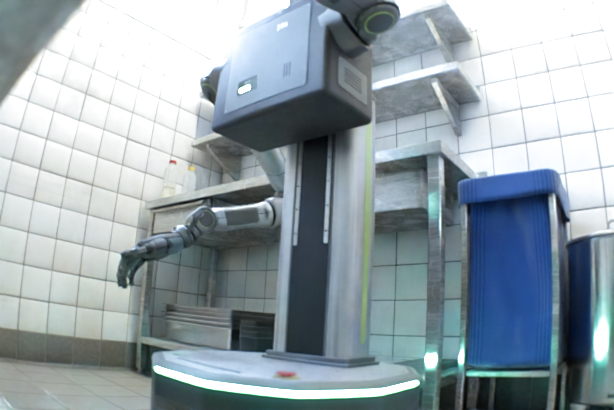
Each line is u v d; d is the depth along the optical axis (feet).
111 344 6.714
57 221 6.267
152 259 3.739
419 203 4.629
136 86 7.697
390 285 6.225
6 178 5.626
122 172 7.332
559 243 4.185
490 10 6.110
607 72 4.760
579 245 3.684
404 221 5.263
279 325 3.478
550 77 5.313
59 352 5.947
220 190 6.219
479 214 4.223
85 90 6.845
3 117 5.626
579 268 3.644
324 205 3.474
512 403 4.683
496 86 5.834
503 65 5.818
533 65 5.510
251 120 3.324
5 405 3.142
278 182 4.433
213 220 3.932
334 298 3.210
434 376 3.800
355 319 3.158
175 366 2.430
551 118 5.217
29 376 4.658
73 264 6.401
